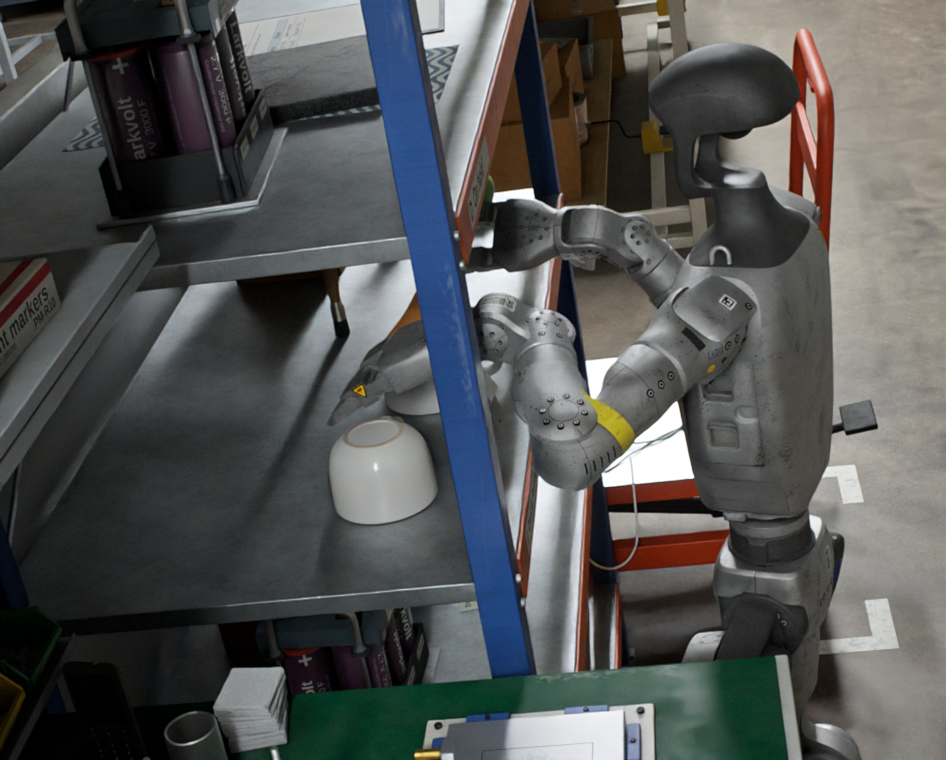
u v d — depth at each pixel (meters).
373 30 1.318
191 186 1.546
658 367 1.459
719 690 1.480
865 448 3.431
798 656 1.944
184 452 1.907
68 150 1.813
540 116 2.437
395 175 1.374
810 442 1.668
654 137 5.041
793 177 2.986
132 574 1.676
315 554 1.653
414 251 1.404
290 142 1.706
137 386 2.099
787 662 1.505
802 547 1.751
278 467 1.835
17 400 1.081
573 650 2.044
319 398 1.979
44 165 1.779
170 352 2.181
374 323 2.158
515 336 1.526
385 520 1.682
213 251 1.444
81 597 1.651
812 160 2.634
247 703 1.498
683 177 1.573
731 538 1.777
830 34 6.236
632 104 5.846
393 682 1.951
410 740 1.488
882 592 2.964
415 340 1.571
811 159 2.648
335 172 1.591
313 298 2.271
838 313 4.035
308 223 1.470
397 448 1.674
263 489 1.794
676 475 2.786
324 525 1.702
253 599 1.595
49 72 1.998
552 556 2.247
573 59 5.260
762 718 1.436
